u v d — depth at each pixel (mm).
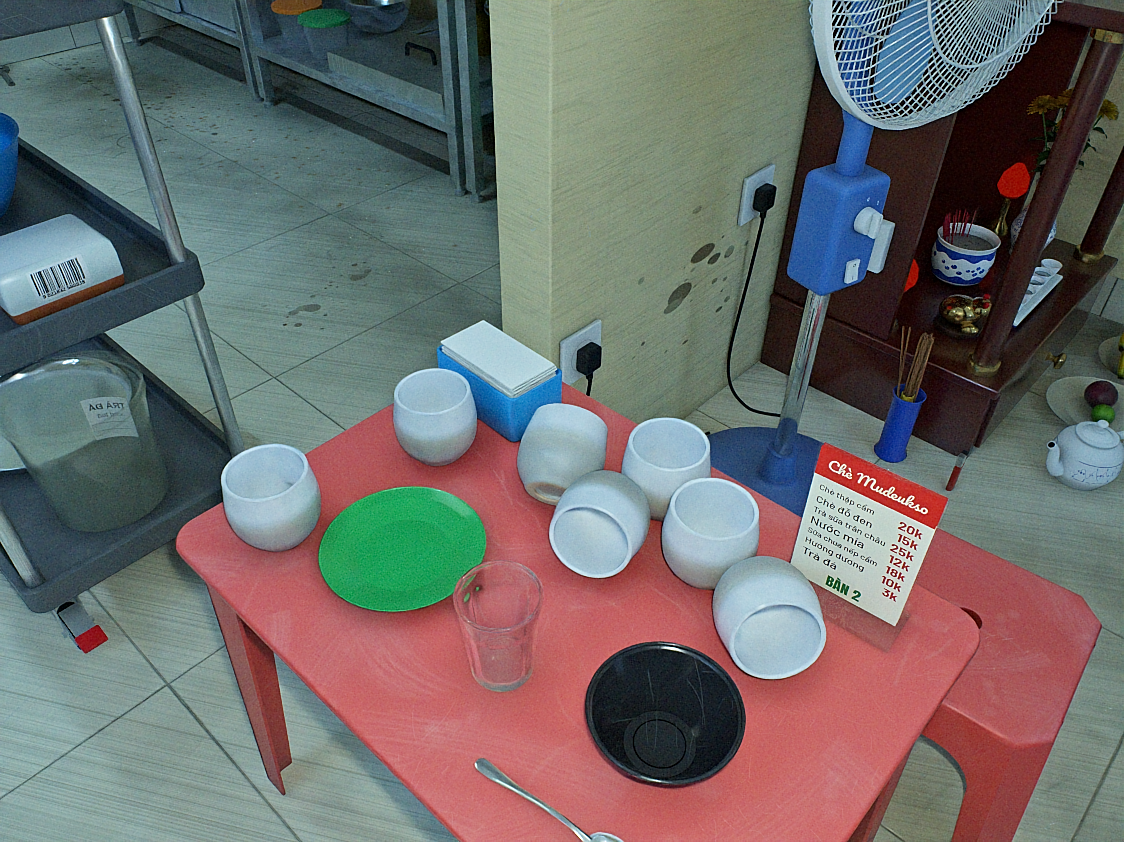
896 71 963
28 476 1384
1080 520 1494
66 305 1087
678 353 1549
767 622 757
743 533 736
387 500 856
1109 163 1815
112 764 1151
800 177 1562
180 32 3507
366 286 2055
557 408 845
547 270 1173
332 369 1809
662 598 785
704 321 1568
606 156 1148
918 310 1676
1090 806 1117
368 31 2853
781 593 677
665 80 1168
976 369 1513
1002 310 1439
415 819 1098
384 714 696
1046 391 1728
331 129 2764
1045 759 915
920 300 1703
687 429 850
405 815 1102
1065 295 1720
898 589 727
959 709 927
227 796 1119
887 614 749
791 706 703
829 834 625
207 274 2093
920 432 1642
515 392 905
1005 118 1831
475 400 955
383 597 770
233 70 3173
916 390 1514
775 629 751
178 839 1077
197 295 1165
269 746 1037
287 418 1689
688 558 751
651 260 1344
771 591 680
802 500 1452
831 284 1189
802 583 696
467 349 954
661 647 682
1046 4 1029
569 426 831
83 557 1258
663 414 1614
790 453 1438
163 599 1357
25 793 1121
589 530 836
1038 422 1691
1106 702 1229
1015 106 1808
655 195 1273
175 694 1233
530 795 638
